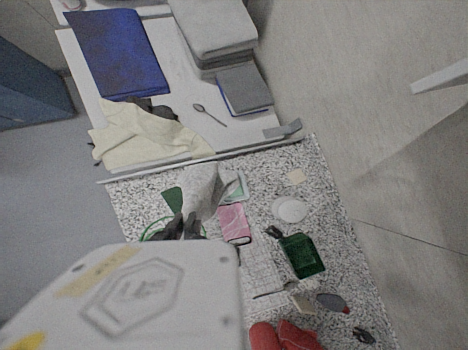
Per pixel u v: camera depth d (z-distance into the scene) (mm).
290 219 409
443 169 223
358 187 374
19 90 890
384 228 349
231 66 494
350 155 361
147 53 494
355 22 255
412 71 215
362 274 461
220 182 416
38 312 66
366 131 306
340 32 282
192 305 69
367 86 274
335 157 407
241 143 532
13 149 1230
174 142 494
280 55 458
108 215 1280
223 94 514
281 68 476
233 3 395
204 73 493
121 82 479
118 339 56
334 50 305
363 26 248
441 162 222
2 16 828
